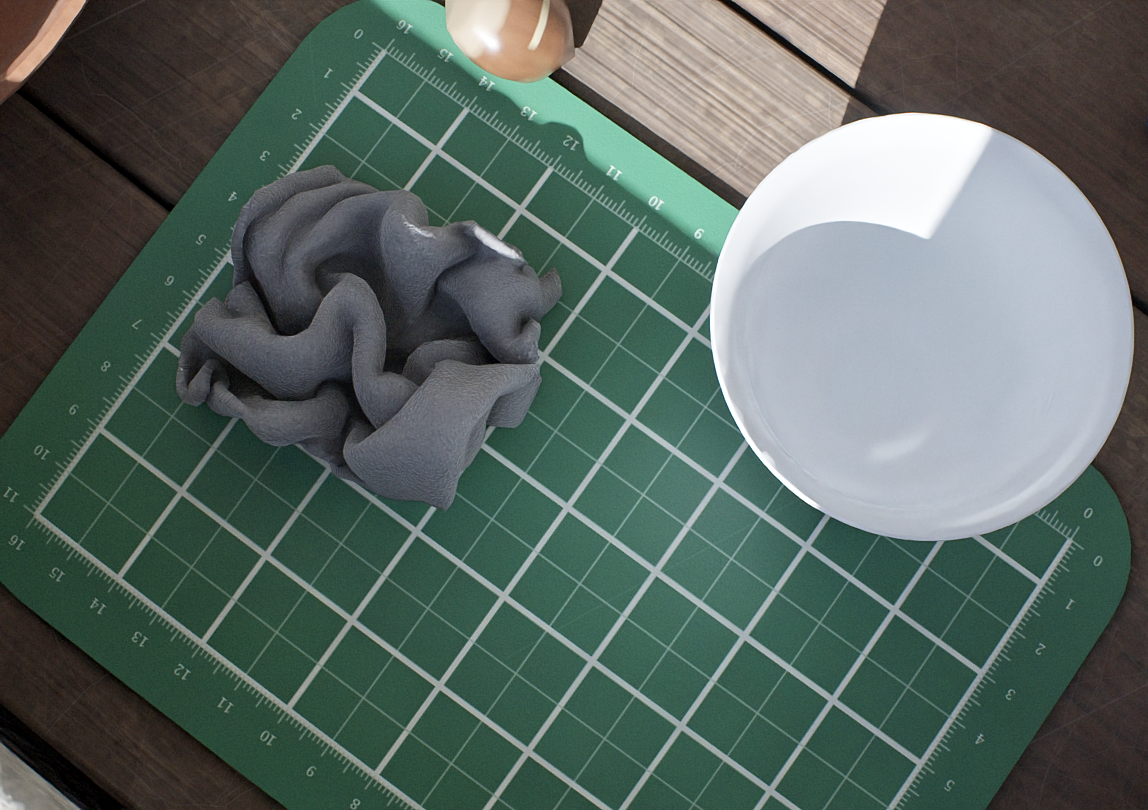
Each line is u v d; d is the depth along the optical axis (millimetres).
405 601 452
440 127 471
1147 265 469
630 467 458
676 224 467
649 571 454
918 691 449
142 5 480
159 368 461
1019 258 411
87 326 463
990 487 395
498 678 449
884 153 393
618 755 447
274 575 453
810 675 450
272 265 445
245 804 448
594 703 449
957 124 386
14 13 467
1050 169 385
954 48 478
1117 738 450
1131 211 471
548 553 454
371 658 450
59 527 455
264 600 452
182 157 473
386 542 455
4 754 337
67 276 468
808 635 451
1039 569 454
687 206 468
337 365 439
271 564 454
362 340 433
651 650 451
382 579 453
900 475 439
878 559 454
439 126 471
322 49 474
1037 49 478
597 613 452
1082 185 472
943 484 428
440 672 450
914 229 427
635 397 460
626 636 451
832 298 446
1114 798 448
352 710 448
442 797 445
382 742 447
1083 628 452
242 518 455
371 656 450
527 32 450
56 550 454
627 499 456
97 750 450
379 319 436
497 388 422
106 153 476
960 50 478
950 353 446
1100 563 454
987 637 451
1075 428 383
